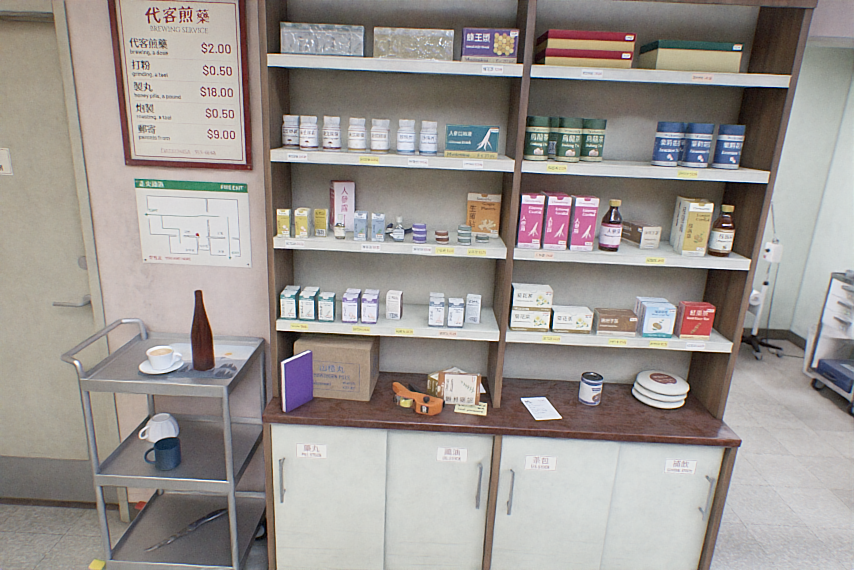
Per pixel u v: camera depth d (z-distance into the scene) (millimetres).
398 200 2019
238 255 2106
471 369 2201
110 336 2220
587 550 1993
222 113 1958
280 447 1908
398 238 1815
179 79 1930
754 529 2585
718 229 1787
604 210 2009
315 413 1878
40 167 2123
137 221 2084
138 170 2030
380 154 1735
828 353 4113
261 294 2152
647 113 1910
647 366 2176
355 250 1815
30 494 2549
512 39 1659
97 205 2071
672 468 1913
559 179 1982
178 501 2335
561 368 2189
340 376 1956
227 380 1867
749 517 2664
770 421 3562
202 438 2161
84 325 2304
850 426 3543
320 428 1883
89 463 2492
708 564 1987
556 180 1983
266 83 1678
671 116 1911
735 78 1638
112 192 2055
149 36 1893
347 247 1816
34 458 2493
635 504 1959
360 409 1916
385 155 1726
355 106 1931
